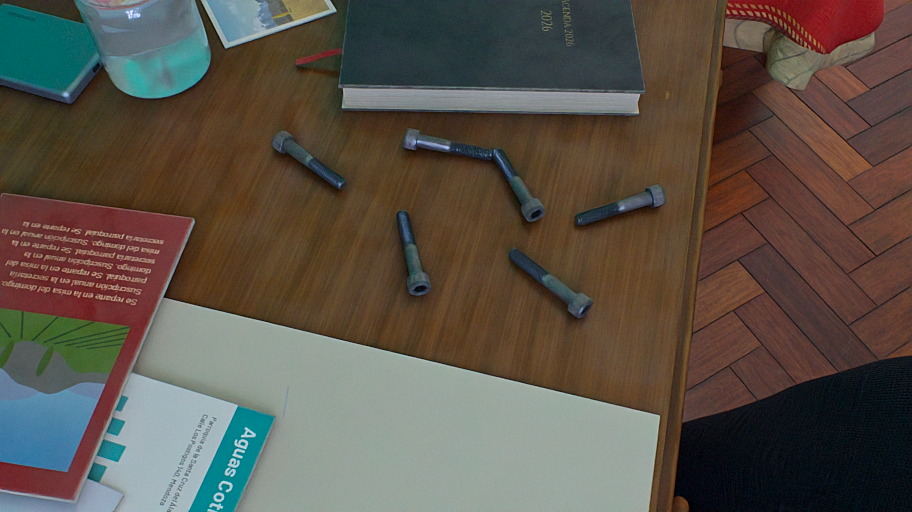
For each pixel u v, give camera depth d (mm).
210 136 631
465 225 590
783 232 1479
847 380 553
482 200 602
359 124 640
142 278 550
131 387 508
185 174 611
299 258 572
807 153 1582
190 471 479
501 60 642
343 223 589
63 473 466
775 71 1380
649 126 645
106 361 511
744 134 1606
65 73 647
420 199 602
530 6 678
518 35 658
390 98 640
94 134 630
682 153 630
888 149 1592
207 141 628
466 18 668
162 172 611
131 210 585
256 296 555
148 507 468
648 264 574
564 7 678
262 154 622
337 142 630
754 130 1612
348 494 480
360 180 610
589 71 638
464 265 571
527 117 647
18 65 651
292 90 659
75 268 553
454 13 671
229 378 518
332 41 691
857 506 498
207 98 653
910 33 1776
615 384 524
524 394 516
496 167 619
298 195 602
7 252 559
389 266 570
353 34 656
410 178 612
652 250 581
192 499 471
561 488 484
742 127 1616
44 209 583
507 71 636
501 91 633
